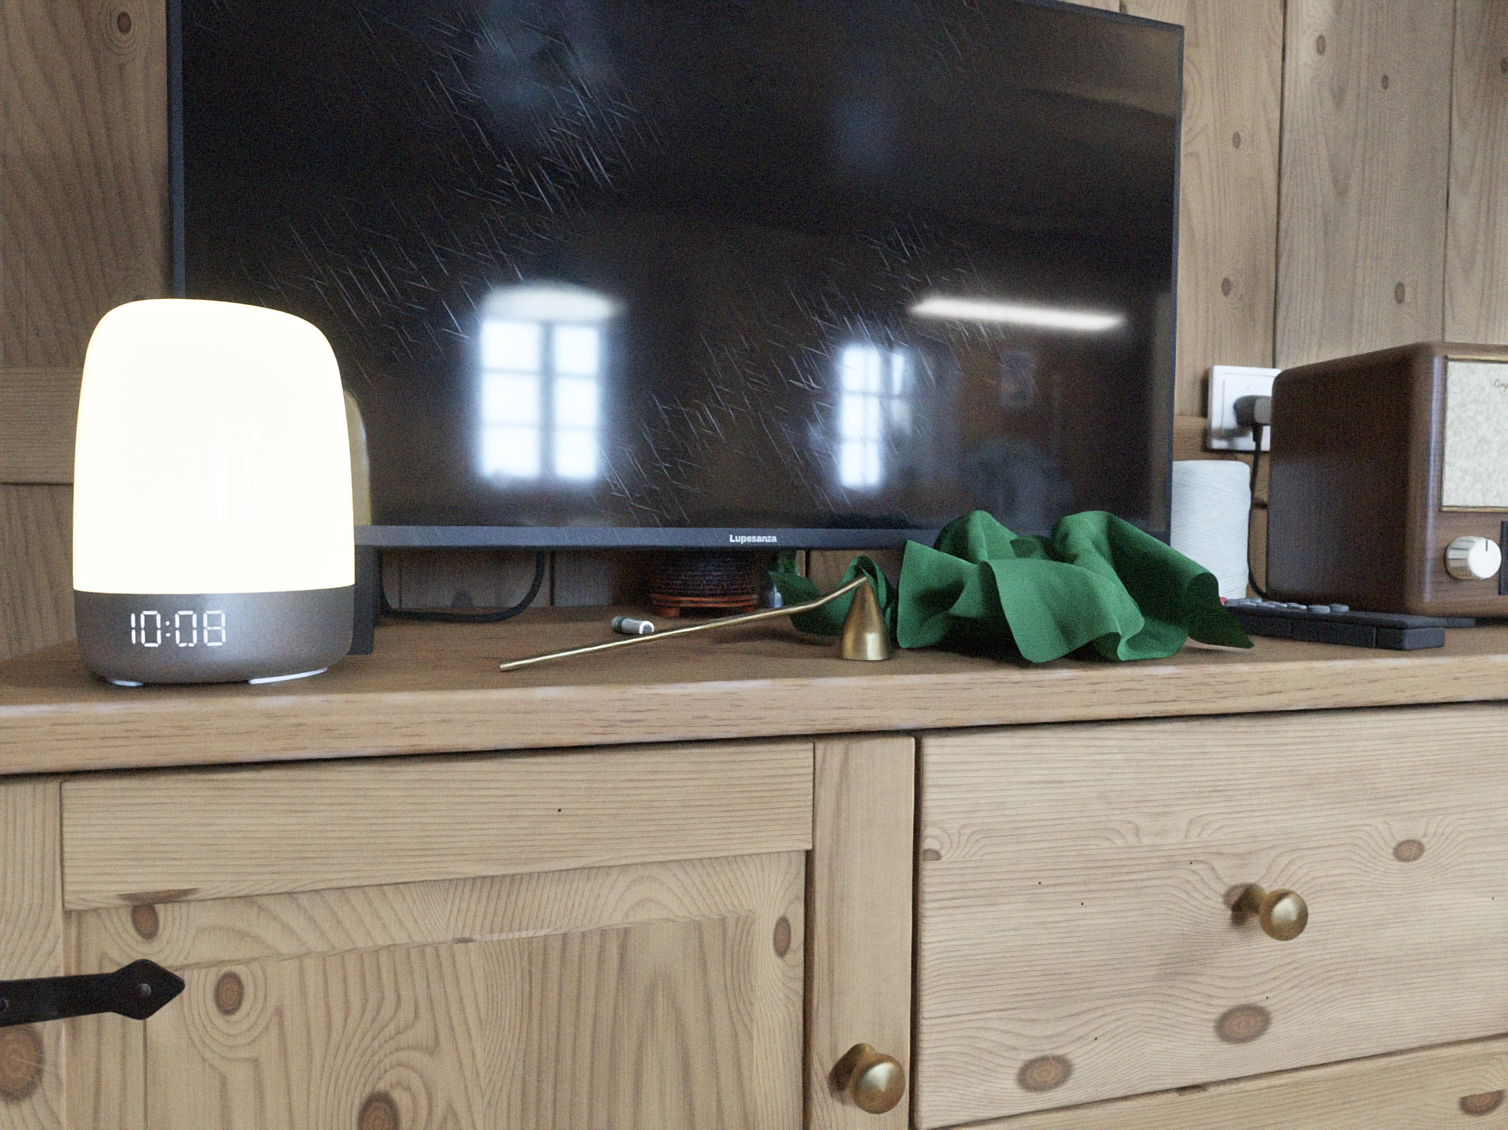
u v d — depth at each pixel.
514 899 0.478
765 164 0.711
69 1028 0.429
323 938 0.454
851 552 0.984
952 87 0.755
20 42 0.781
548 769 0.473
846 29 0.727
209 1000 0.440
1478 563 0.731
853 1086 0.495
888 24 0.737
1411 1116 0.624
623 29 0.676
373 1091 0.460
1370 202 1.132
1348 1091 0.610
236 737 0.425
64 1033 0.425
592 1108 0.487
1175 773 0.567
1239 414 1.063
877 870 0.520
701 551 0.786
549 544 0.676
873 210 0.739
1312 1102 0.603
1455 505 0.747
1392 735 0.607
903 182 0.746
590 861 0.480
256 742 0.427
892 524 0.755
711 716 0.481
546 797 0.473
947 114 0.755
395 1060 0.462
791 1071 0.522
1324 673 0.577
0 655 0.794
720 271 0.704
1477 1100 0.638
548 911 0.481
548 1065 0.481
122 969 0.426
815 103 0.721
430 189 0.642
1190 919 0.574
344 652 0.502
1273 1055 0.594
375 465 0.638
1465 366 0.743
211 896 0.436
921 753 0.527
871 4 0.732
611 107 0.676
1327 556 0.830
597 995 0.486
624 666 0.528
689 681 0.482
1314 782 0.593
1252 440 1.065
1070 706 0.533
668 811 0.489
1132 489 0.822
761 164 0.711
